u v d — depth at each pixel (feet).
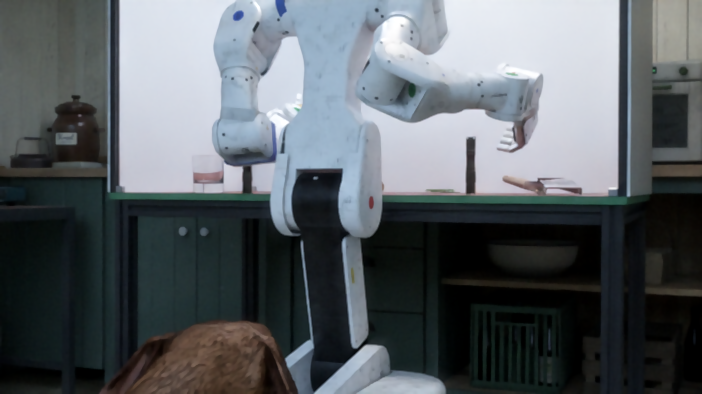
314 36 6.630
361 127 6.432
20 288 11.929
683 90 8.974
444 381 10.068
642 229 8.419
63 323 11.000
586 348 9.253
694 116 8.929
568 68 8.851
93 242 11.450
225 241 10.675
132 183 8.214
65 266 10.983
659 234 10.448
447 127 9.331
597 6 8.741
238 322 2.834
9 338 12.010
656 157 9.092
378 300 9.910
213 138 6.674
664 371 8.941
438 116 9.367
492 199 6.579
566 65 8.858
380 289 9.900
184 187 9.030
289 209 6.505
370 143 6.461
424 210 6.850
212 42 9.519
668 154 9.041
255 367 2.685
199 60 9.279
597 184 8.750
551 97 8.917
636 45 6.660
